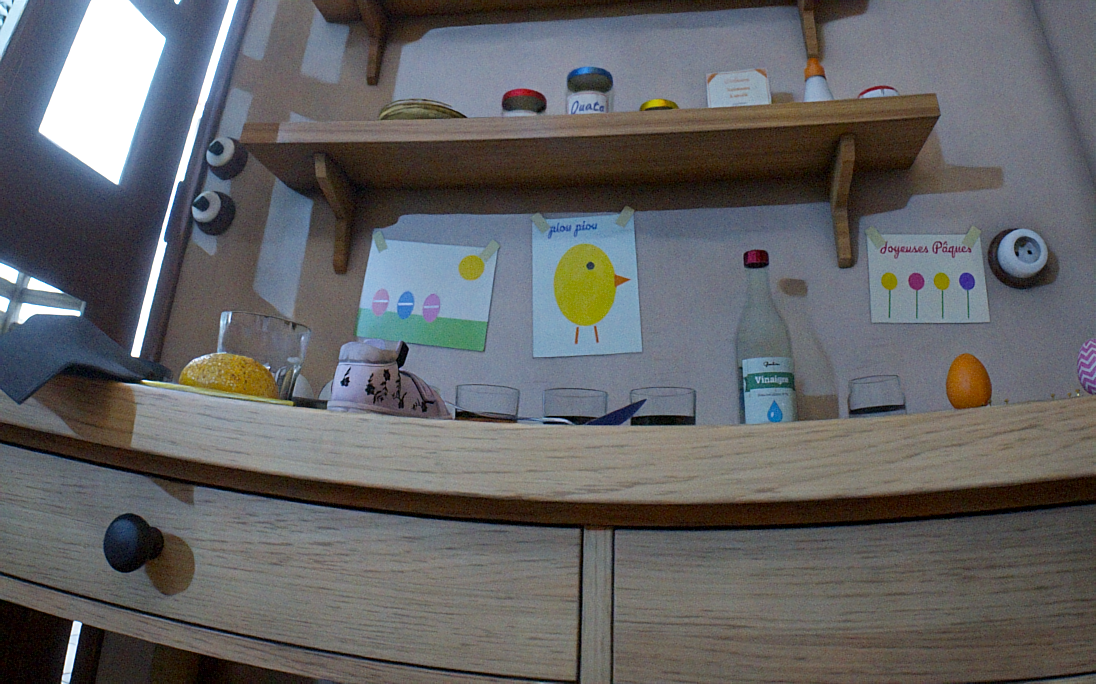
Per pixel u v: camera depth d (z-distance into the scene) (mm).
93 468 425
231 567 382
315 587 371
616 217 1095
